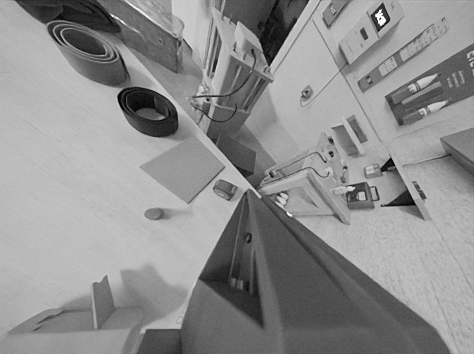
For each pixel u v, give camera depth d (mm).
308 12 866
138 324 165
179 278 242
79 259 183
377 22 704
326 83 1057
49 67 231
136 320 167
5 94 192
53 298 163
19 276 155
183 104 1320
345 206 771
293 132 1501
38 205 178
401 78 833
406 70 804
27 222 169
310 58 1015
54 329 134
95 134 238
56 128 212
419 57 751
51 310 152
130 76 311
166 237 251
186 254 261
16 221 165
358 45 790
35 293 157
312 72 1062
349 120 1027
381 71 845
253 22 1585
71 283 174
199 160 340
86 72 247
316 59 1000
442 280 395
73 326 142
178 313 225
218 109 990
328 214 834
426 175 656
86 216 200
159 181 270
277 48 3042
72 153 213
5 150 177
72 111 230
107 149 241
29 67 216
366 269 539
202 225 297
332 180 785
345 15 800
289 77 1175
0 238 155
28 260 161
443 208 518
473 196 486
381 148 1050
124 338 146
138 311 185
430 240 476
